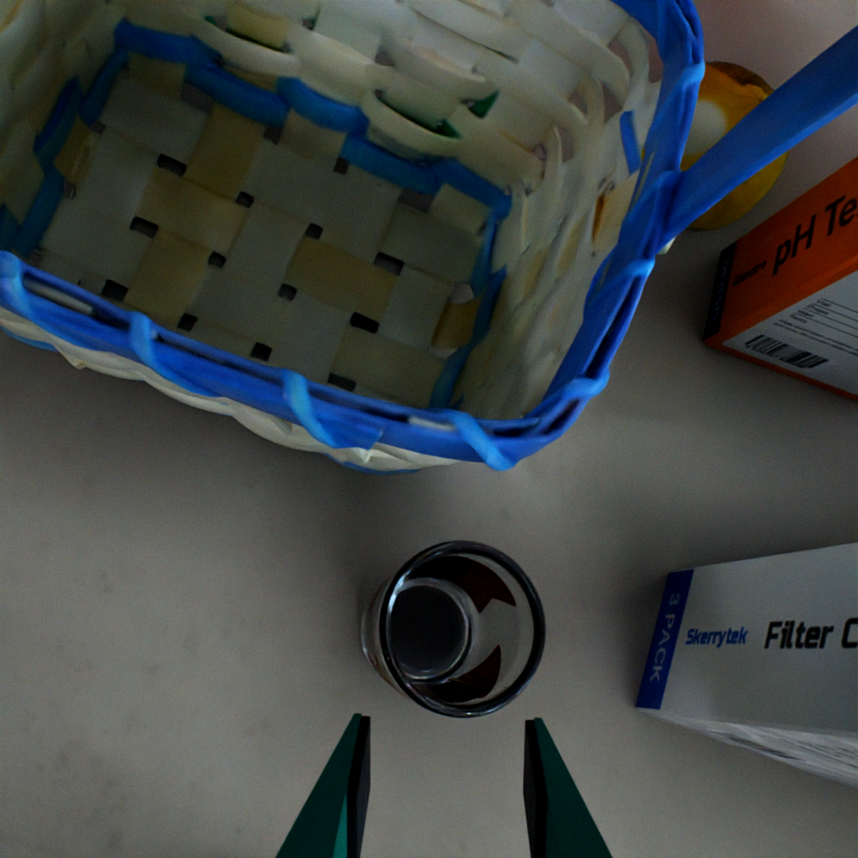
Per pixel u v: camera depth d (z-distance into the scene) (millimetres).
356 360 341
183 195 341
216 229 343
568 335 261
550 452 360
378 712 327
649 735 349
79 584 312
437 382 339
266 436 291
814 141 417
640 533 363
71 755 302
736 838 350
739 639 302
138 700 310
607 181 281
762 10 423
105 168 335
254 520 329
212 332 333
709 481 374
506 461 228
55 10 291
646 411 373
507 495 353
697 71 258
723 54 414
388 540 339
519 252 331
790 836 355
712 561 368
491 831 329
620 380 373
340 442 226
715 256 394
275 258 346
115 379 327
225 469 330
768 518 377
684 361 381
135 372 276
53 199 323
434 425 218
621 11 282
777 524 378
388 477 344
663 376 378
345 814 194
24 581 308
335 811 187
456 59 311
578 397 228
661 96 269
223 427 333
